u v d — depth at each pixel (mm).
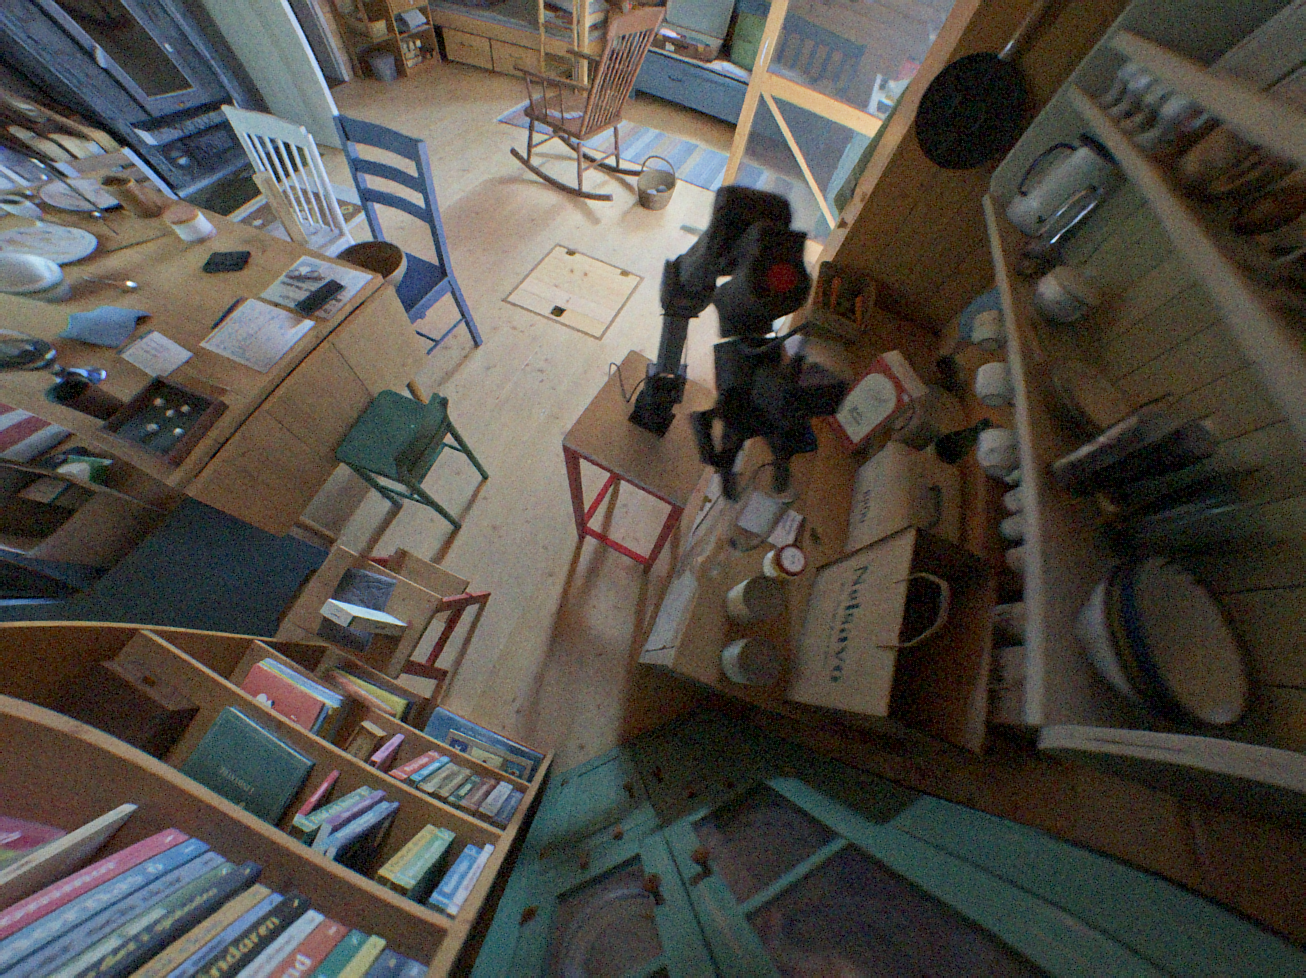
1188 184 385
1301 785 176
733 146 2269
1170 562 336
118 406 775
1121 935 198
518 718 1342
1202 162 368
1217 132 360
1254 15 515
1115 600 321
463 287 2078
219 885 322
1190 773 227
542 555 1590
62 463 923
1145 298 548
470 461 1531
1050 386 511
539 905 516
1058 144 639
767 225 299
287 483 1050
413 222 2226
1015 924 231
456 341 1926
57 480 778
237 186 2123
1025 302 635
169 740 564
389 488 1375
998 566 615
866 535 791
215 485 837
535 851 722
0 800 346
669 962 333
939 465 827
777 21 1675
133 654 611
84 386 739
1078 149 632
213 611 1002
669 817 659
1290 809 212
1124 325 576
